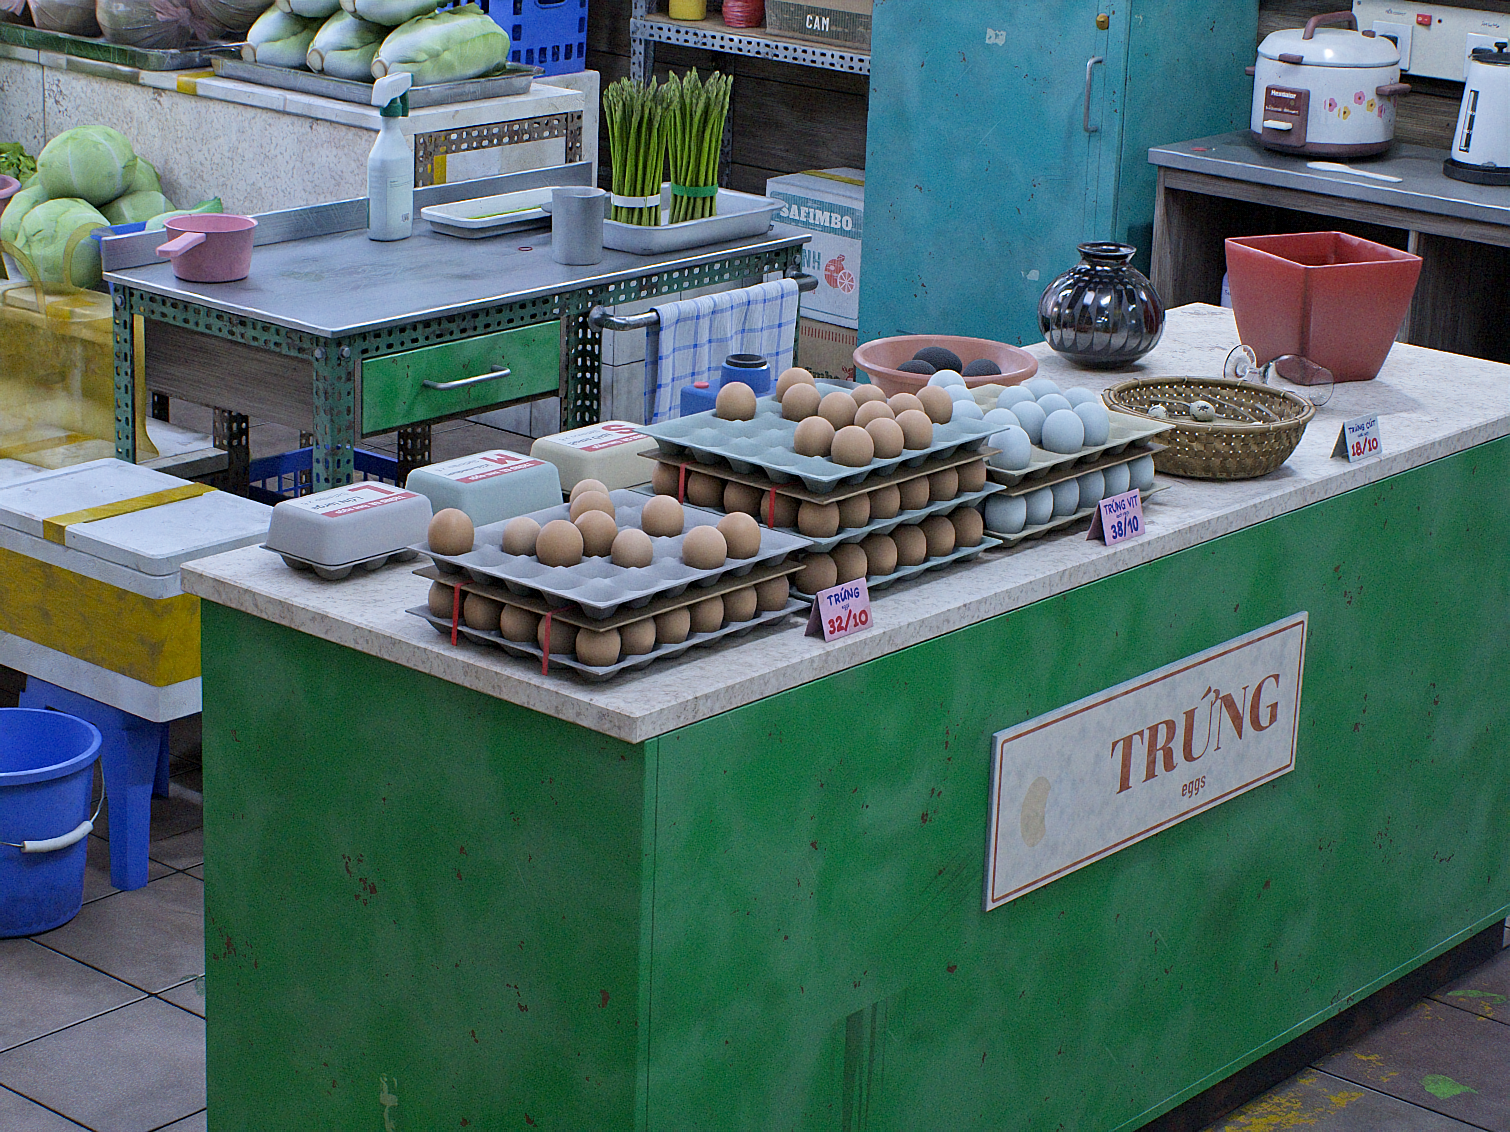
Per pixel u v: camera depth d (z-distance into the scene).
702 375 5.140
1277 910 4.051
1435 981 4.506
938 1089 3.552
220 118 5.681
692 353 5.117
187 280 4.868
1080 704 3.589
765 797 3.202
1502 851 4.508
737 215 5.259
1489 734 4.398
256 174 5.649
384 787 3.294
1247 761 3.899
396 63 5.473
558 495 3.577
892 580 3.404
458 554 3.186
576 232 5.062
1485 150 5.933
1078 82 6.248
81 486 4.799
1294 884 4.070
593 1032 3.167
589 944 3.146
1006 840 3.535
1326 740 4.052
